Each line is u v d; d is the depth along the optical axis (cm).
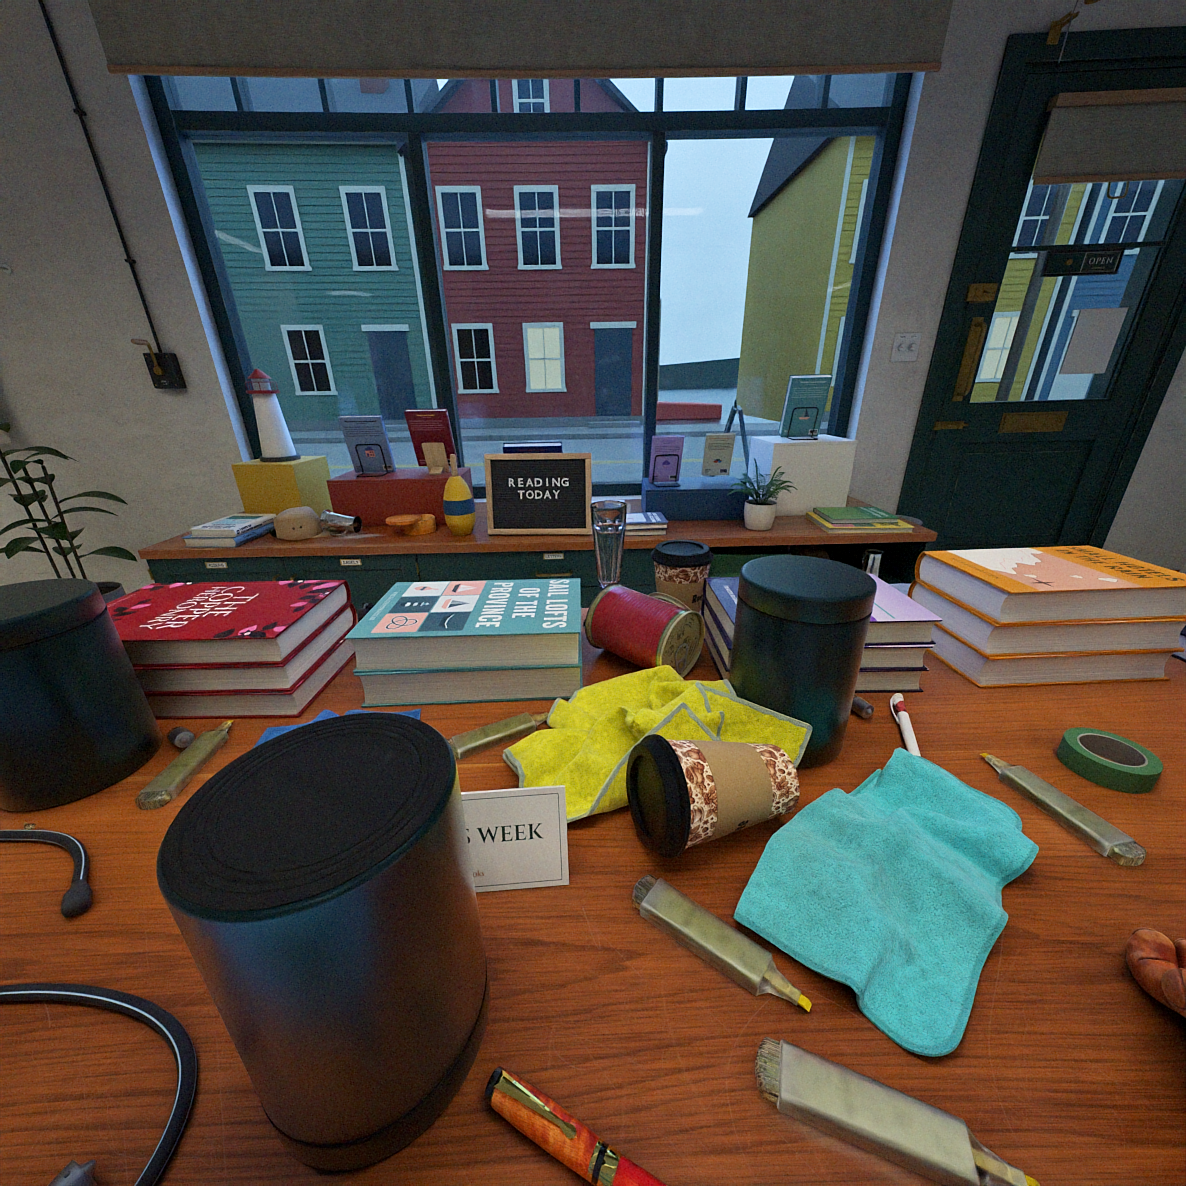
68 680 41.0
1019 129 197.3
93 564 254.8
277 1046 19.1
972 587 57.2
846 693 42.9
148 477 239.0
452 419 240.0
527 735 50.0
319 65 182.1
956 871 33.2
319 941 17.5
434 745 23.9
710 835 35.3
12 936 32.9
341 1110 21.0
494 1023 27.7
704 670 60.6
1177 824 39.4
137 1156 23.5
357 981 18.8
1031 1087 25.2
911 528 185.8
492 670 53.6
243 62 181.5
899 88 198.0
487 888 34.7
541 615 55.7
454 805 21.8
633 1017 27.8
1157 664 57.5
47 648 39.7
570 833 39.0
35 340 216.5
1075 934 31.8
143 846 38.9
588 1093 25.0
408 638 52.3
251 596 59.5
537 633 51.9
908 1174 22.5
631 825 39.6
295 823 19.8
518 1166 22.8
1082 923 32.4
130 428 230.6
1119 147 198.1
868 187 215.3
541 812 34.6
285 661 51.6
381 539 189.5
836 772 44.7
